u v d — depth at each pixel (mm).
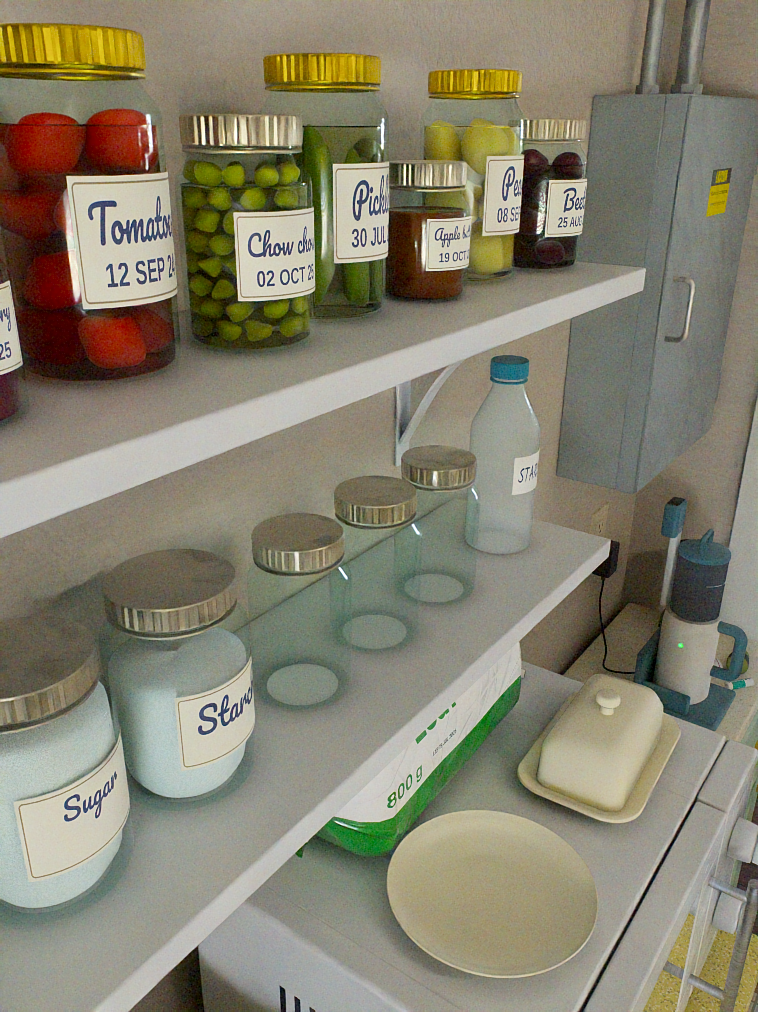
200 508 715
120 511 647
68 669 462
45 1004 453
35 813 461
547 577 880
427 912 702
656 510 1670
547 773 830
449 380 996
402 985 652
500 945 677
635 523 1705
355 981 660
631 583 1752
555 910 706
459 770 850
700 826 804
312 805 584
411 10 783
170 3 579
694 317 1283
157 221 443
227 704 558
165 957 487
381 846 739
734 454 1550
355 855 767
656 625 1660
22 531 583
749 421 1517
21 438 380
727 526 1599
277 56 547
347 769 616
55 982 464
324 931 695
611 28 1116
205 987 806
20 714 446
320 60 539
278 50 666
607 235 1163
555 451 1303
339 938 689
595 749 807
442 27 827
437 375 972
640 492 1678
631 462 1245
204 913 507
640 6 1171
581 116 1107
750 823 884
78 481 361
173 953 492
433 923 693
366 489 732
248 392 447
